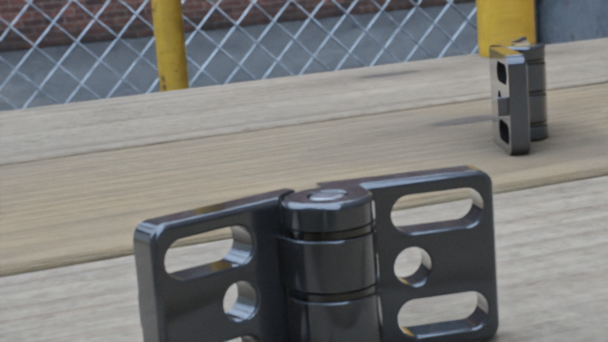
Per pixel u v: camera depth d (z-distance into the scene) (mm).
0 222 455
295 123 639
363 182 279
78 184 516
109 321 329
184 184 499
